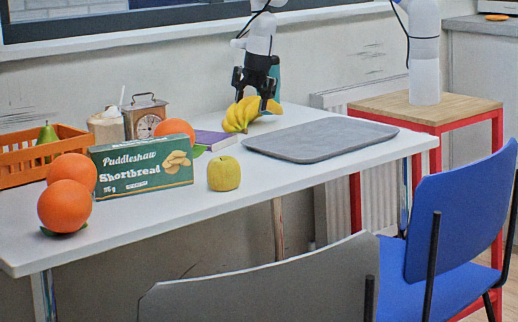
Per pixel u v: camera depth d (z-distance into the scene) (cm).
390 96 248.8
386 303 174.8
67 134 194.3
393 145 200.0
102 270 225.4
